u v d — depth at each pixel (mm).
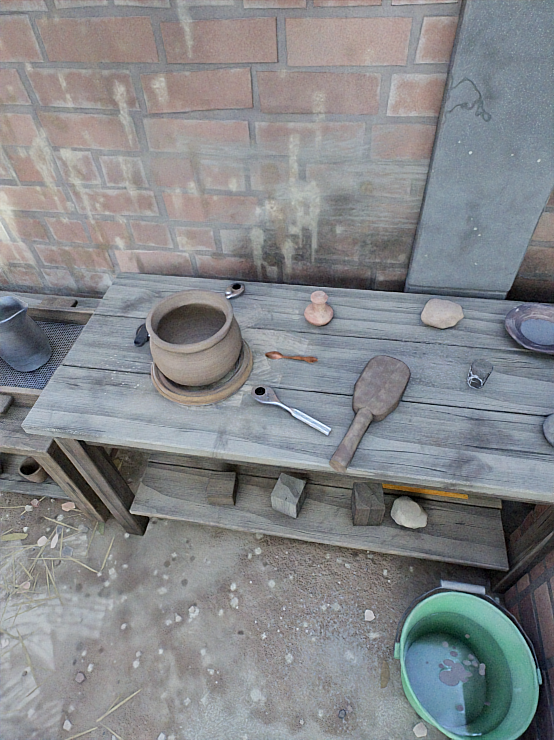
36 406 948
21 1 869
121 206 1175
